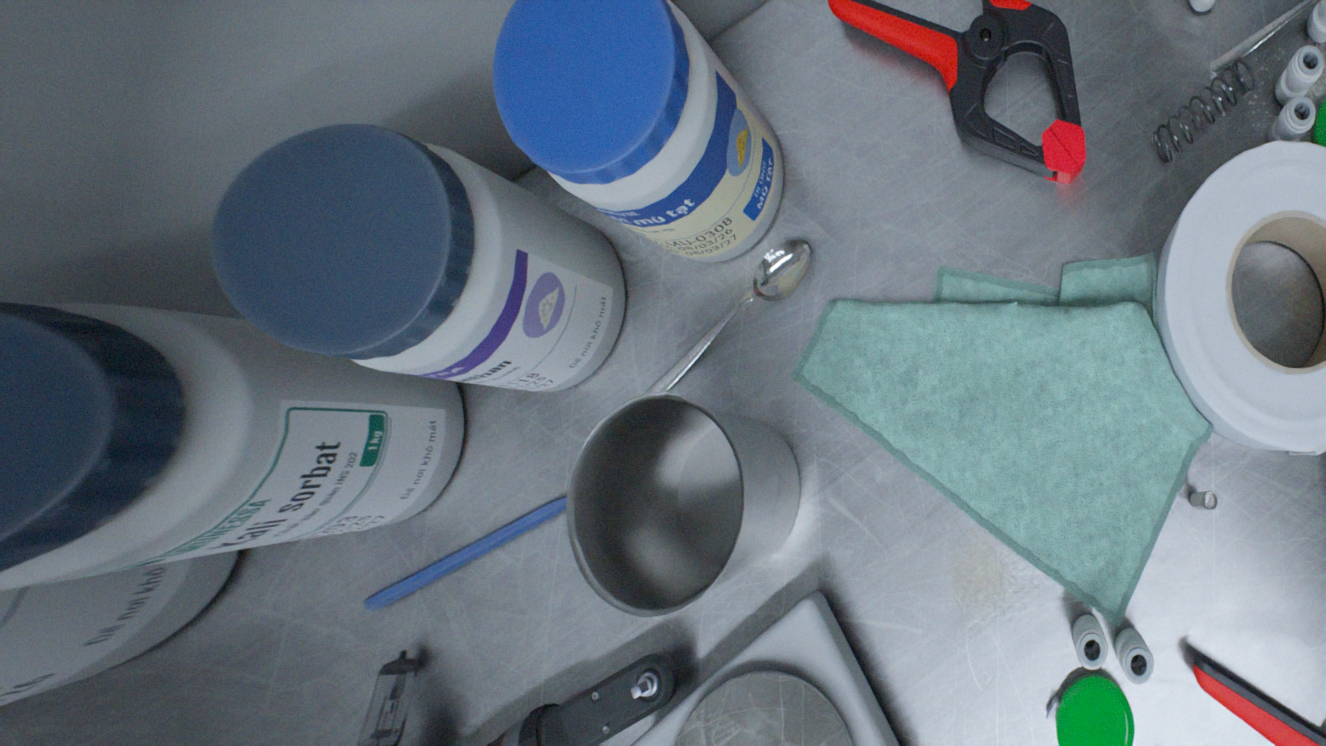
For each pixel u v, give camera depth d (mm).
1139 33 530
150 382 365
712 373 510
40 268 436
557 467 505
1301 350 505
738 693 442
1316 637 486
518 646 493
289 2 368
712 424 495
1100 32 531
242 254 362
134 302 468
